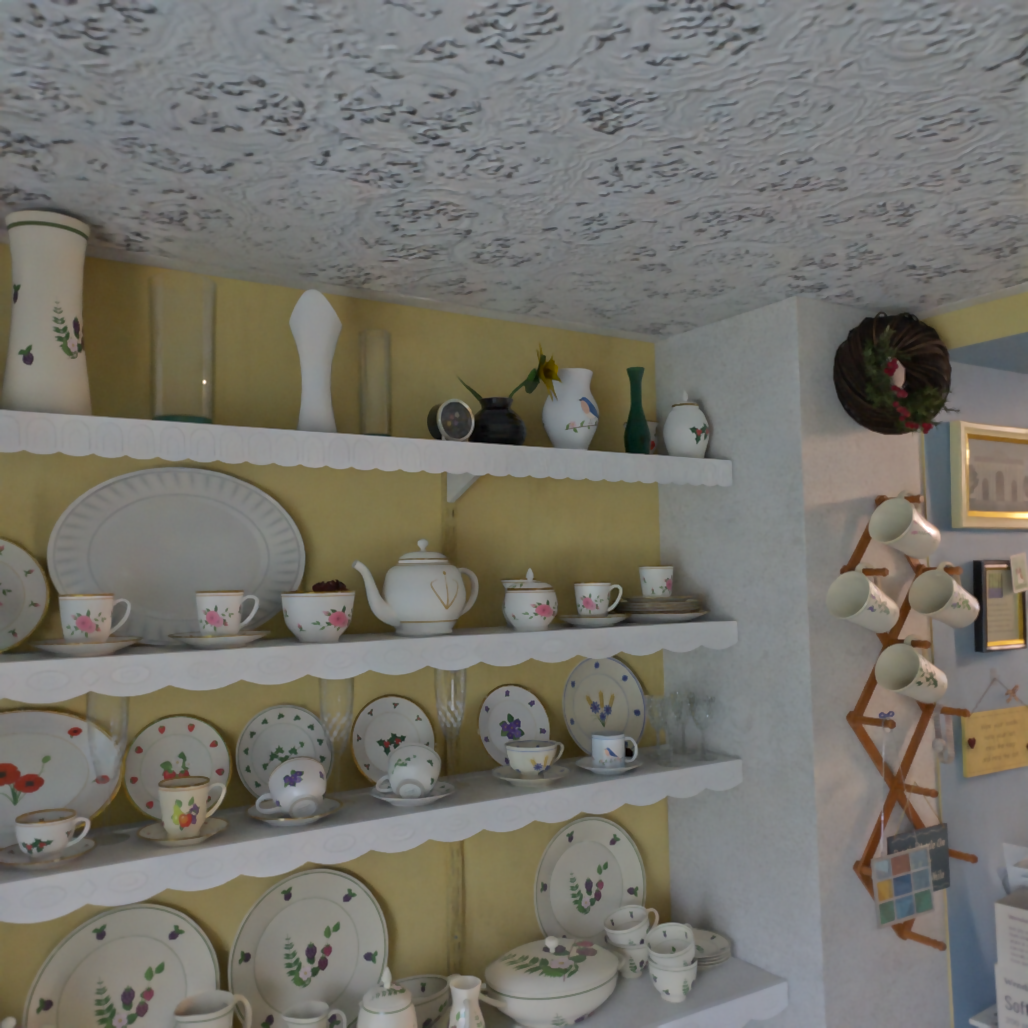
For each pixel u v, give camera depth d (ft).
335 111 3.326
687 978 5.282
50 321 4.053
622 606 5.942
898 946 5.746
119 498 4.691
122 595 4.642
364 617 5.396
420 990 5.152
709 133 3.543
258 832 4.408
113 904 3.941
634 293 5.537
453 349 5.820
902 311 6.045
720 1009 5.287
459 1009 4.627
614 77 3.132
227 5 2.711
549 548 6.109
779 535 5.703
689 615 5.810
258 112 3.325
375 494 5.480
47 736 4.484
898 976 5.728
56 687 3.878
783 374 5.701
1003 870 6.131
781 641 5.675
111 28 2.817
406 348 5.648
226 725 4.947
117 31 2.832
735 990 5.464
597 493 6.345
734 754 5.980
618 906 6.126
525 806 5.040
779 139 3.605
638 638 5.521
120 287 4.805
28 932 4.414
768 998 5.486
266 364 5.183
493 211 4.254
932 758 6.042
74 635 4.072
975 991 6.093
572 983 5.009
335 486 5.352
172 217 4.267
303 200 4.097
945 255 4.983
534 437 6.101
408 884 5.438
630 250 4.800
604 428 6.412
